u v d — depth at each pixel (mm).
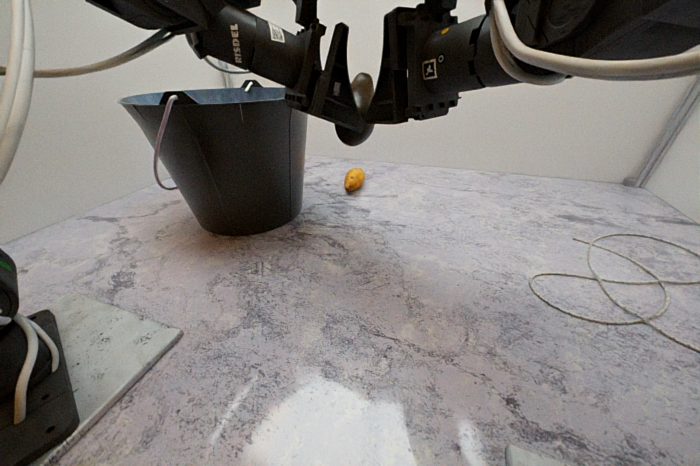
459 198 643
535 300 364
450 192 673
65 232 531
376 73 762
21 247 488
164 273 422
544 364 287
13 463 204
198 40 280
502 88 686
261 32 285
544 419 243
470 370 282
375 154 887
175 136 380
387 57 275
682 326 326
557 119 682
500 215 568
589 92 636
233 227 495
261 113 385
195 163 407
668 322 331
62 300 360
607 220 545
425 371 282
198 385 272
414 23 238
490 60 211
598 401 255
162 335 311
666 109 608
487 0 188
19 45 126
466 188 693
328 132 900
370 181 743
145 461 220
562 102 661
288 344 311
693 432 233
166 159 423
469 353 299
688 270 412
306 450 225
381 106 321
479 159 791
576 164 719
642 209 584
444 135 788
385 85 304
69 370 276
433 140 805
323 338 318
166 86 733
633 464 215
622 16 121
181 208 615
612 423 239
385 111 319
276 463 218
